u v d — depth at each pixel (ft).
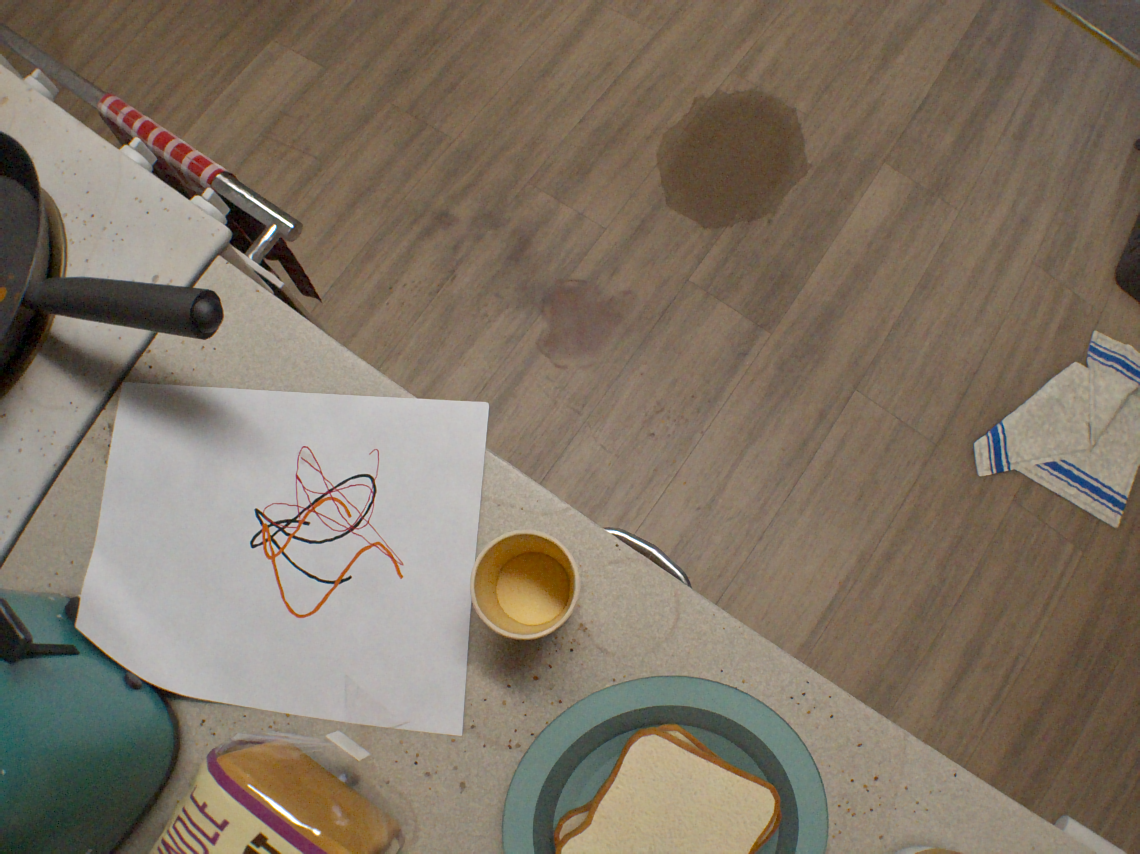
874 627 4.620
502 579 1.755
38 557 1.808
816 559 4.720
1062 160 5.290
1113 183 5.246
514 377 5.010
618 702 1.663
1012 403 4.896
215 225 1.994
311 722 1.714
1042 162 5.286
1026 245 5.139
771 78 5.458
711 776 1.559
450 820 1.661
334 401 1.873
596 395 4.973
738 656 1.728
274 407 1.874
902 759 1.663
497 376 5.014
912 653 4.577
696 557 4.744
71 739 1.288
